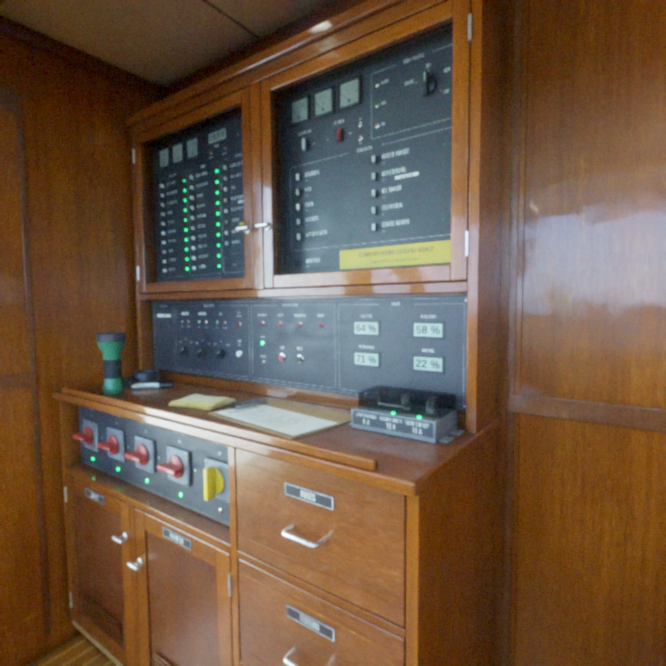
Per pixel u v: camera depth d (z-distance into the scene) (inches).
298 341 48.94
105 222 61.73
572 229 36.63
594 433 36.56
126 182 64.02
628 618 35.91
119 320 63.85
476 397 35.62
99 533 52.45
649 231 33.59
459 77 34.89
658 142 32.95
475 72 34.10
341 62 41.50
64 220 57.39
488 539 39.90
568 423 37.67
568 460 37.84
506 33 38.74
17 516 54.15
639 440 34.75
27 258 53.97
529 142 38.17
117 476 52.57
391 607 28.47
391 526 28.11
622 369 35.14
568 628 38.64
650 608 34.98
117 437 51.23
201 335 59.05
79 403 51.28
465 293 37.69
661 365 33.64
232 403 47.78
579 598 37.97
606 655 37.01
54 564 57.78
